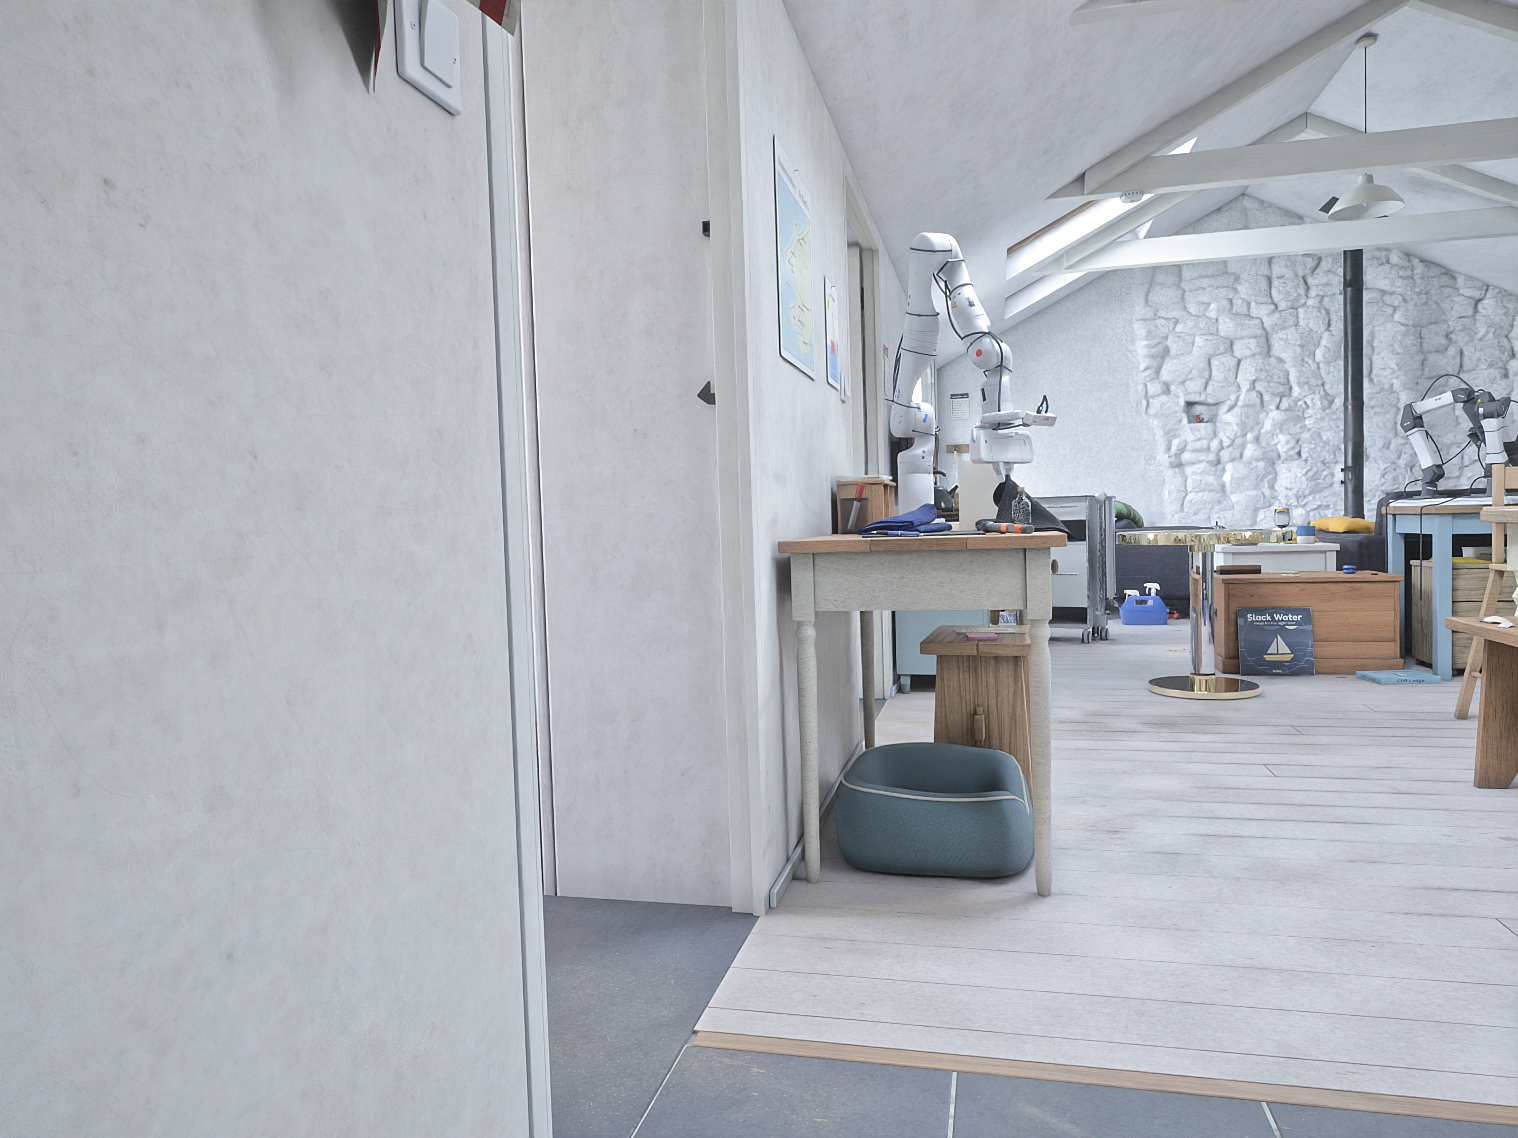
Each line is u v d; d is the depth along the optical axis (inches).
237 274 24.29
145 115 21.73
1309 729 134.31
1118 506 279.27
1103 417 310.44
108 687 20.56
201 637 22.98
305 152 26.79
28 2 19.13
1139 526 286.06
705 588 77.81
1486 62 189.53
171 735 22.10
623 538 79.16
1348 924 71.76
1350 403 276.87
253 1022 24.34
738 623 76.11
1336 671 176.72
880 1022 59.94
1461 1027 57.28
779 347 85.65
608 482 79.21
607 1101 52.51
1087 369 310.79
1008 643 99.52
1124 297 307.19
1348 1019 58.55
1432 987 62.09
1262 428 298.75
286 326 25.94
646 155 77.07
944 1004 61.82
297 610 26.14
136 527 21.30
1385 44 197.66
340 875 27.63
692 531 77.81
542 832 82.27
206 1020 22.91
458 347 34.26
